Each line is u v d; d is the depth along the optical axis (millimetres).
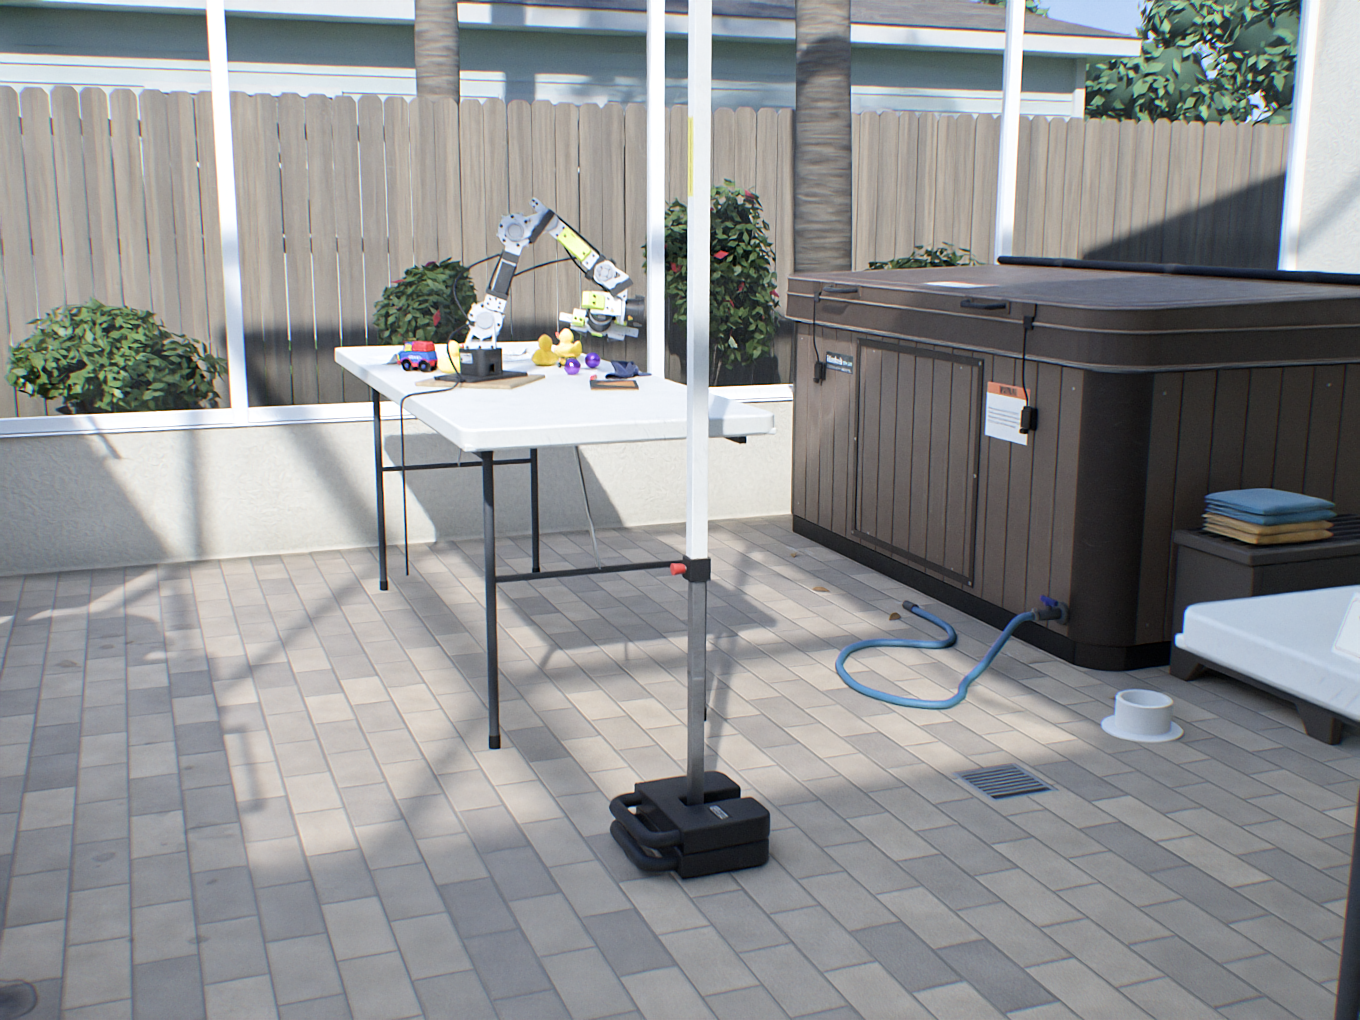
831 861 2598
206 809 2815
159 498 4741
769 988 2172
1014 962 2250
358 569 4704
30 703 3416
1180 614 3601
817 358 4923
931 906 2430
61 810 2808
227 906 2423
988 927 2360
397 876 2534
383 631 4011
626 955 2267
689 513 2511
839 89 7188
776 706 3412
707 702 3438
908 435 4426
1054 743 3180
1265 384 3655
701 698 2579
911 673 3660
